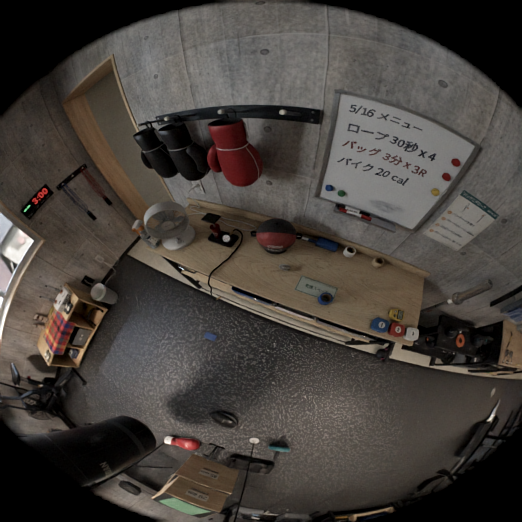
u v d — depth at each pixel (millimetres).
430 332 931
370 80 203
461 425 600
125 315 1608
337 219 790
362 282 828
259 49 182
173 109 477
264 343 1480
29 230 732
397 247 757
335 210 667
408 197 502
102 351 1386
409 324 704
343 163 514
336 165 534
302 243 949
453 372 1097
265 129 503
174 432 998
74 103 378
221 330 1545
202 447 925
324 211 781
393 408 1044
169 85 348
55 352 913
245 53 203
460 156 256
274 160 628
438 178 371
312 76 256
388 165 438
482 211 345
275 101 381
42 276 983
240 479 681
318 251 922
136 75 263
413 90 167
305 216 865
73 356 1190
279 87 324
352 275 848
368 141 397
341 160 506
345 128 390
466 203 373
